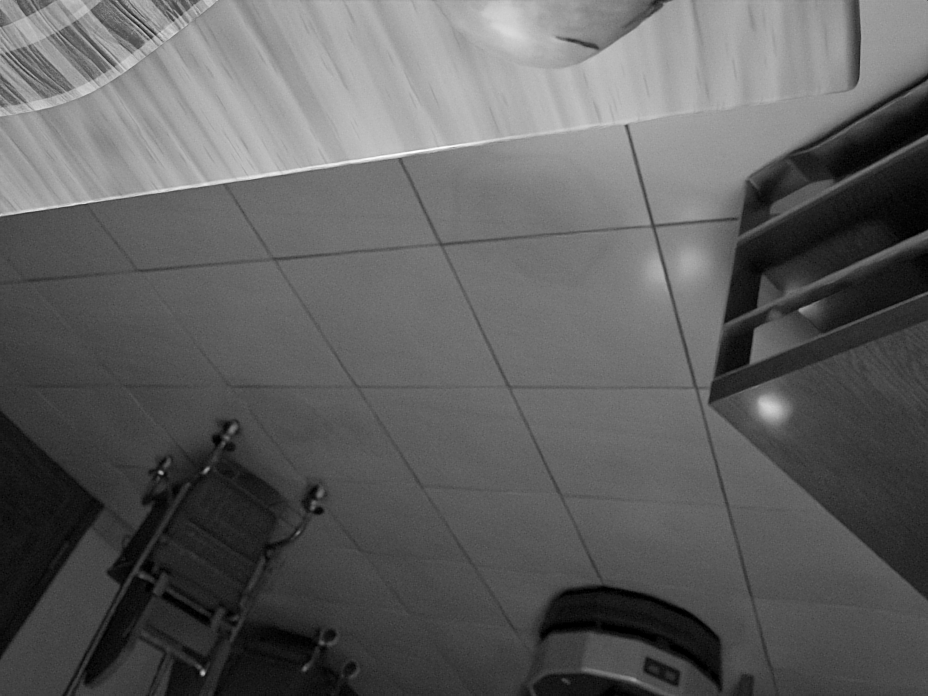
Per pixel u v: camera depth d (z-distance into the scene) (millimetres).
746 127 1208
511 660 3001
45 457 2928
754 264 1177
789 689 2479
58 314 2213
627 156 1306
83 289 2084
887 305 1157
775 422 980
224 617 2230
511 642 2879
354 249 1662
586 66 282
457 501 2277
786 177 1237
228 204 1682
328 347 1936
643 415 1758
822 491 1046
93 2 326
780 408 960
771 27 254
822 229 1101
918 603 1946
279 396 2166
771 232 1129
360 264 1689
